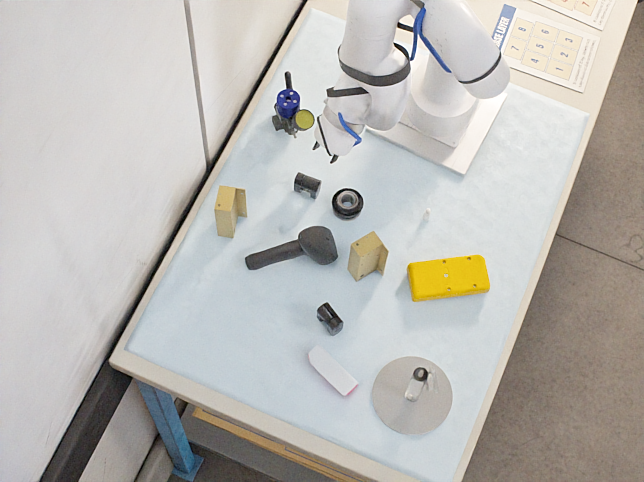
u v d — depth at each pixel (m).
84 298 1.569
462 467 1.672
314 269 1.818
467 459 1.678
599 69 2.017
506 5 2.076
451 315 1.786
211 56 1.699
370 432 1.694
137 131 1.509
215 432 2.371
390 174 1.903
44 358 1.502
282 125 1.918
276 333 1.765
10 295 1.299
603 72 2.014
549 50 2.030
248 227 1.850
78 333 1.604
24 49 1.084
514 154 1.928
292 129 1.901
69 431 1.723
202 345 1.753
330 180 1.894
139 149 1.547
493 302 1.799
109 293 1.675
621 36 2.054
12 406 1.450
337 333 1.765
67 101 1.239
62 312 1.501
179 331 1.762
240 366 1.738
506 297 1.803
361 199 1.854
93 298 1.609
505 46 2.031
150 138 1.575
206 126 1.828
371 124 1.701
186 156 1.785
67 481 1.752
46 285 1.402
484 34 1.506
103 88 1.328
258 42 1.932
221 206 1.745
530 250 1.843
